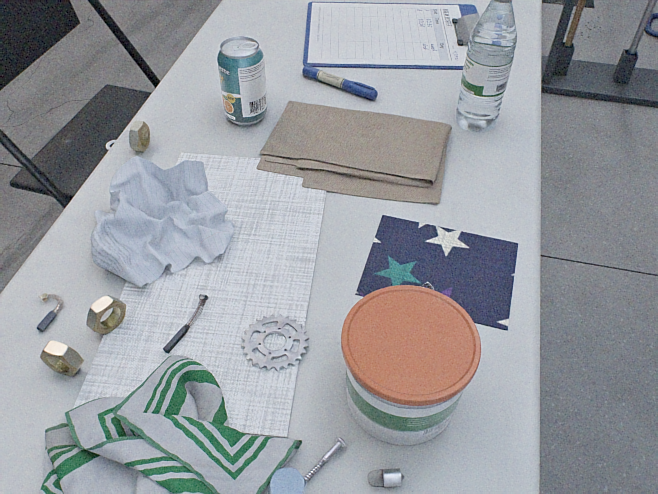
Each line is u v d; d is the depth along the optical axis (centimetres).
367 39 110.4
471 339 56.1
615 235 182.7
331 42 109.6
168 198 80.5
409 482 57.2
